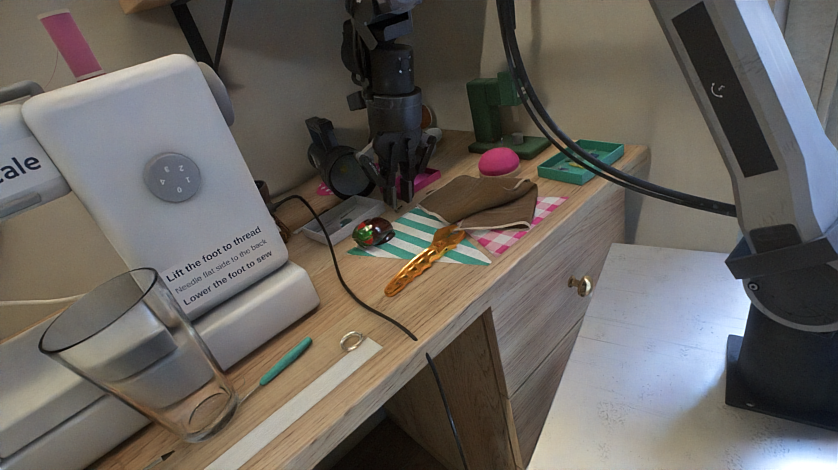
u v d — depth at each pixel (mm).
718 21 239
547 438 349
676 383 362
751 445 307
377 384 385
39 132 318
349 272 554
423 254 535
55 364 380
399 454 1134
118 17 633
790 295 266
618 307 451
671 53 586
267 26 777
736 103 252
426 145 632
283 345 461
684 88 597
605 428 345
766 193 257
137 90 349
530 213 548
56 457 354
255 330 449
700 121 604
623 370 386
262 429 371
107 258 700
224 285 438
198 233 409
